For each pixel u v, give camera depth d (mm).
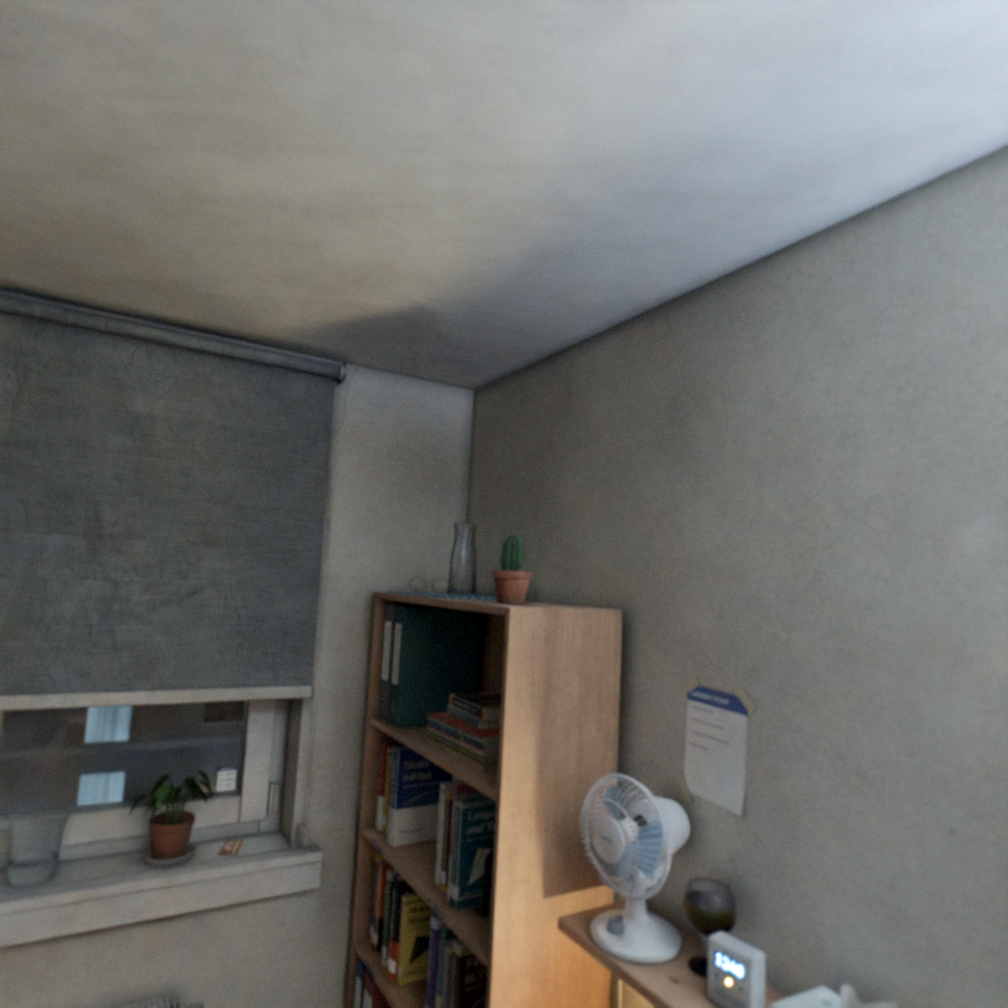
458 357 1976
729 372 1339
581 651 1443
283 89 910
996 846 874
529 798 1353
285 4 773
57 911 1587
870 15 748
